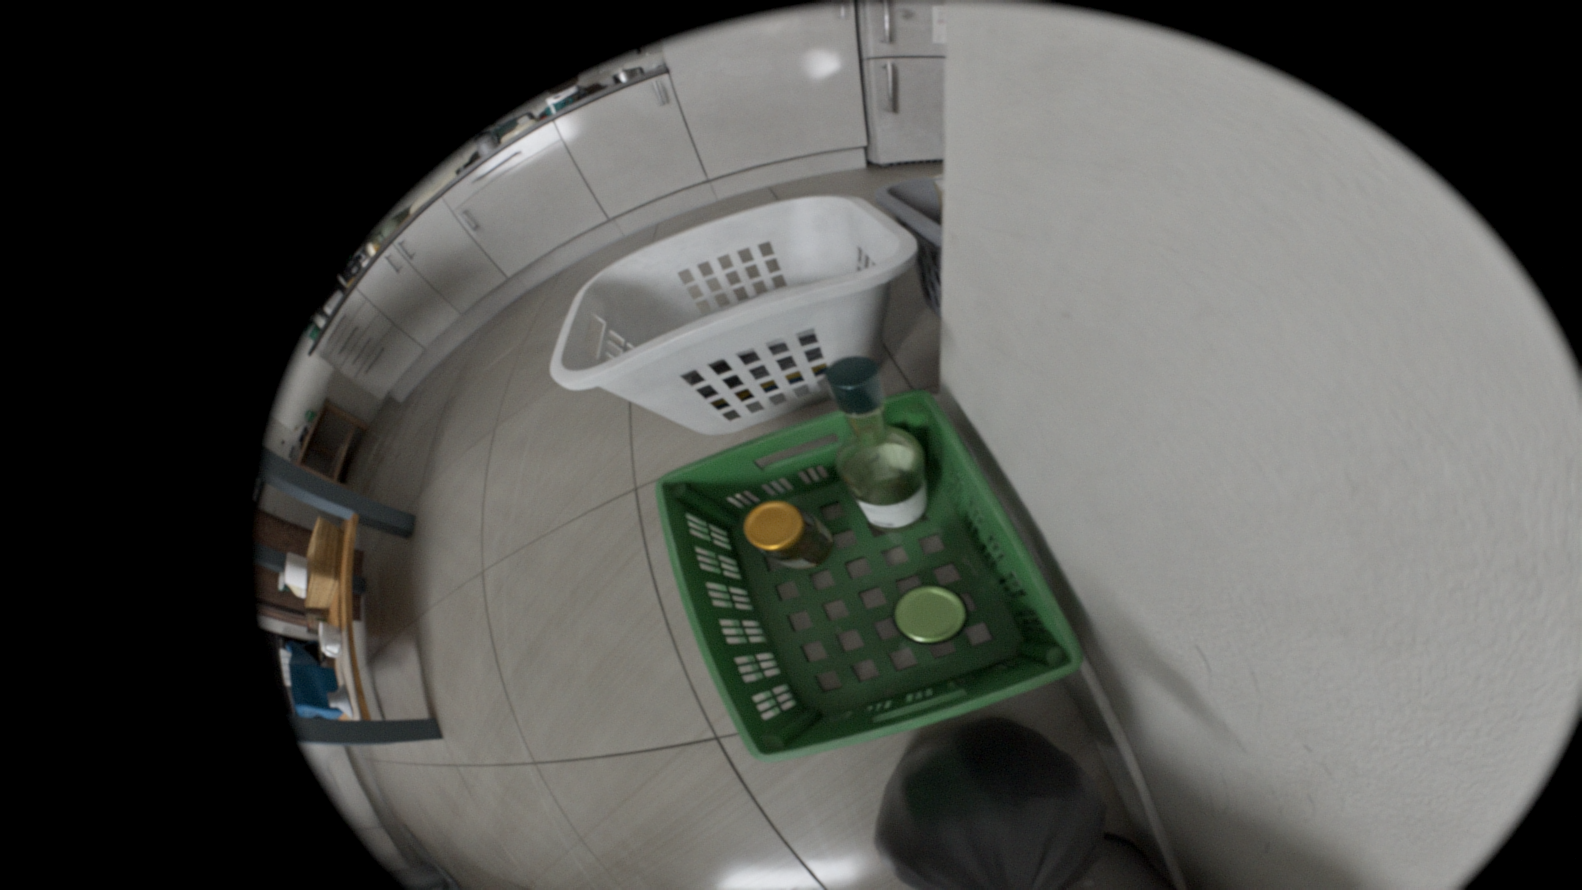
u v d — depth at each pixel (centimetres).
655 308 47.8
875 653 46.4
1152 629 23.9
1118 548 24.2
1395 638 7.1
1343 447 7.6
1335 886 5.9
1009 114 7.3
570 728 42.9
